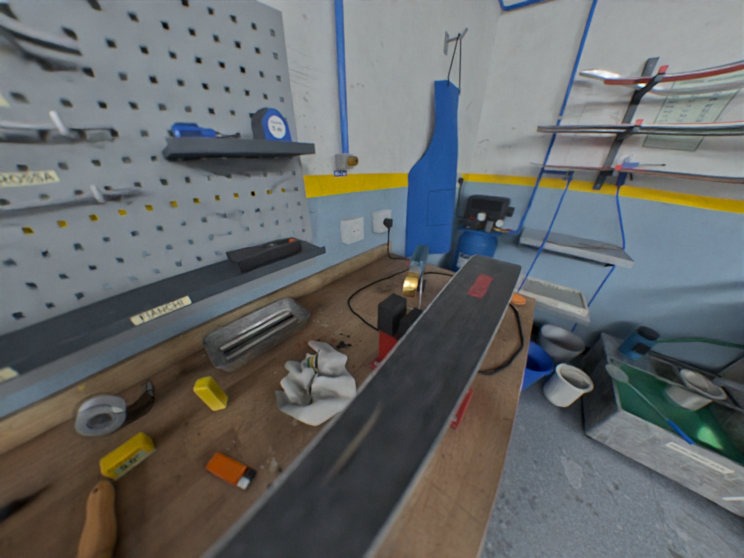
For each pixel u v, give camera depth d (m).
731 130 0.625
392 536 0.211
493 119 1.261
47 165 0.206
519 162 1.273
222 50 0.297
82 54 0.195
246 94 0.360
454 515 0.225
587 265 1.251
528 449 0.961
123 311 0.268
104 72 0.214
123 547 0.181
